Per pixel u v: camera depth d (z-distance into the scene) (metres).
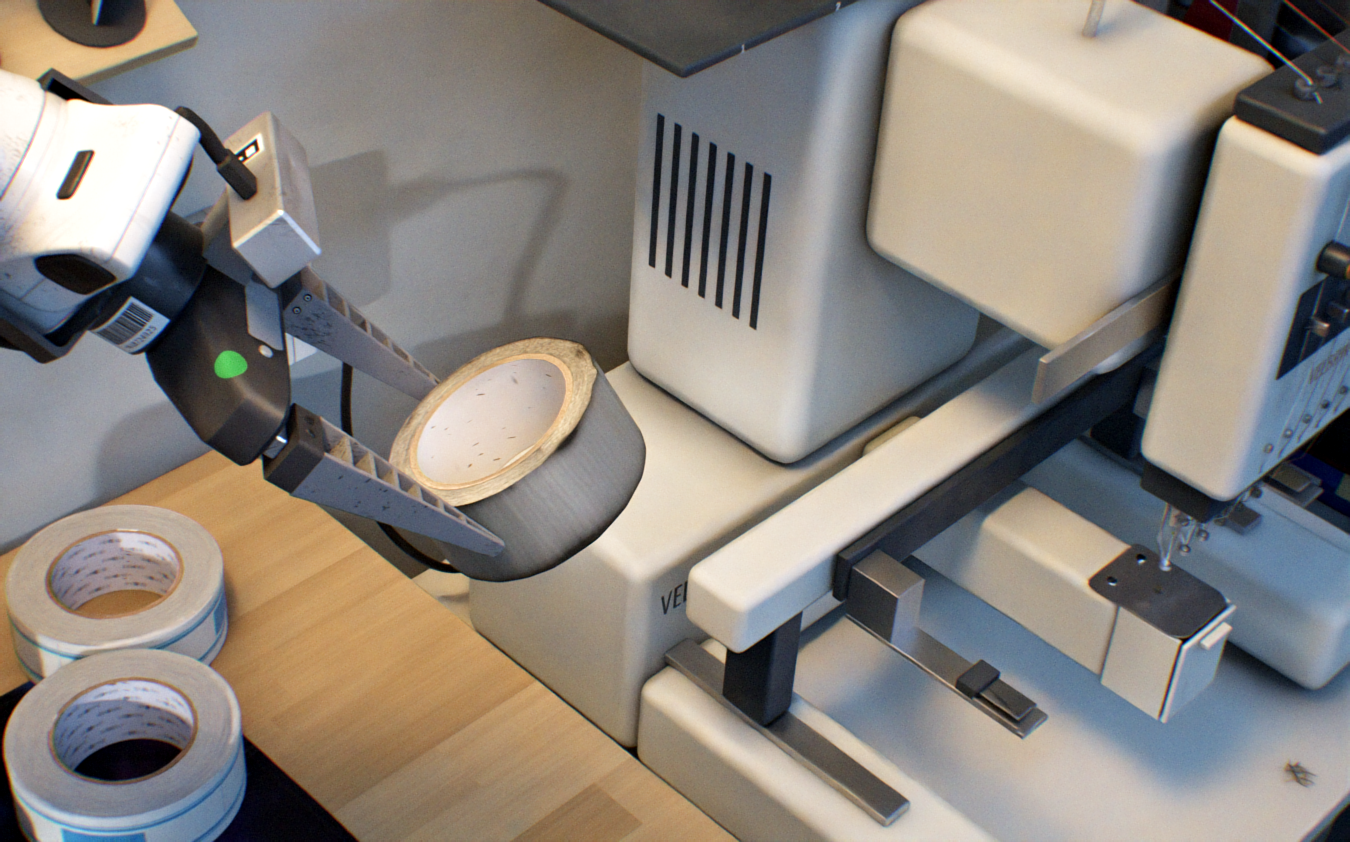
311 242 0.780
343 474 0.804
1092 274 1.196
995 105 1.196
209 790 1.136
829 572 1.305
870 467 1.356
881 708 1.520
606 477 0.877
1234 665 1.575
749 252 1.345
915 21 1.223
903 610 1.291
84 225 0.729
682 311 1.422
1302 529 1.560
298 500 1.396
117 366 1.361
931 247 1.281
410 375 0.934
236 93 1.322
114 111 0.758
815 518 1.313
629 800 1.202
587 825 1.186
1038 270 1.225
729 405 1.428
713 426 1.464
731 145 1.315
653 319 1.450
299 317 0.905
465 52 1.457
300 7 1.327
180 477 1.408
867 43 1.233
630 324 1.477
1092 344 1.172
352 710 1.247
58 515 1.386
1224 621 1.352
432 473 0.912
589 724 1.248
